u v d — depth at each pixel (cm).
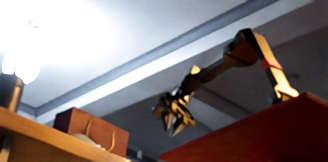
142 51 409.8
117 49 411.1
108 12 365.9
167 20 367.0
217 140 93.1
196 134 556.0
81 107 472.6
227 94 462.0
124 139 170.9
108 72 446.0
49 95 505.3
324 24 317.1
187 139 572.2
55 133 99.6
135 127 556.6
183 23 368.2
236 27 342.9
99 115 485.1
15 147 101.2
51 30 395.9
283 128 85.1
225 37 347.4
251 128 86.5
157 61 401.9
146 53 409.7
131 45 403.3
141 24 375.2
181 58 377.5
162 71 393.8
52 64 446.1
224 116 467.8
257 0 332.4
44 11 373.4
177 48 386.4
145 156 638.1
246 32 130.3
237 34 129.5
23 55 360.0
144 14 363.3
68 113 158.6
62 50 422.1
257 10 333.3
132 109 514.3
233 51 129.9
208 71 143.1
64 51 423.2
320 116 79.5
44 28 394.4
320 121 81.1
